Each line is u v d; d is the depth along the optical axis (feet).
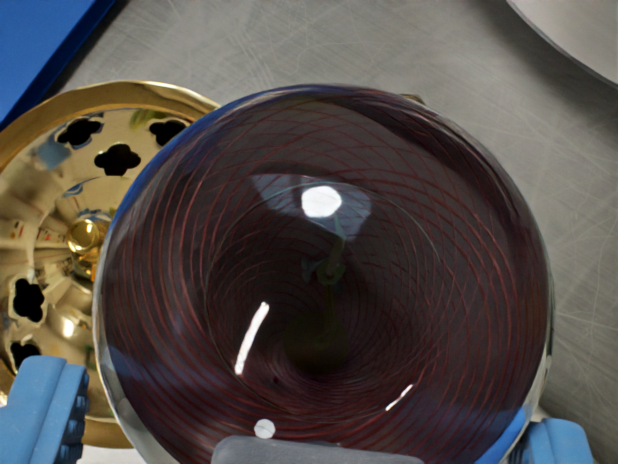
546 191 1.849
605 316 1.828
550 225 1.844
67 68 1.898
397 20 1.883
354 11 1.888
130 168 1.553
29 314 1.530
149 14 1.901
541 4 1.666
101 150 1.427
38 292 1.545
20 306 1.526
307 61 1.883
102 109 1.474
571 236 1.841
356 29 1.885
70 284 1.378
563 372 1.823
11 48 1.837
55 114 1.485
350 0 1.889
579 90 1.862
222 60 1.889
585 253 1.838
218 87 1.885
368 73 1.877
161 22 1.899
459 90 1.869
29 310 1.532
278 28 1.890
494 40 1.874
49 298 1.393
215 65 1.889
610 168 1.848
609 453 1.808
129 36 1.899
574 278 1.835
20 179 1.444
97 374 1.410
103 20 1.903
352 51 1.882
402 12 1.884
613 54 1.642
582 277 1.835
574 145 1.854
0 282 1.426
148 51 1.895
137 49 1.896
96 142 1.436
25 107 1.888
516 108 1.863
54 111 1.486
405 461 0.620
